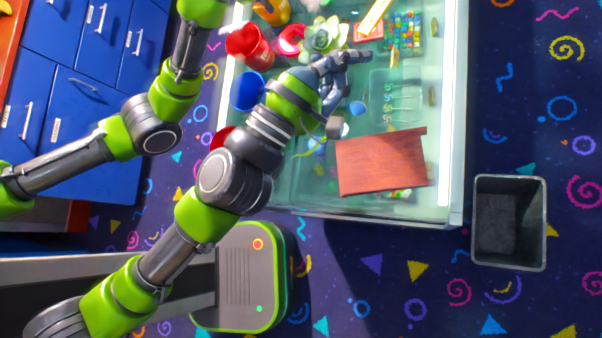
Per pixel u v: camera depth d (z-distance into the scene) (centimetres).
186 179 205.6
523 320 135.3
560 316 131.3
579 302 129.9
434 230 152.8
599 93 139.4
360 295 159.0
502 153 148.4
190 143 209.2
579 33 145.7
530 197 126.0
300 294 169.0
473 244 118.9
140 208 214.4
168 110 66.5
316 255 169.7
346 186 71.4
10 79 140.0
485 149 151.1
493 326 138.5
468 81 158.6
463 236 148.2
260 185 43.6
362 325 156.4
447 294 146.5
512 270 139.6
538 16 152.7
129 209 217.5
